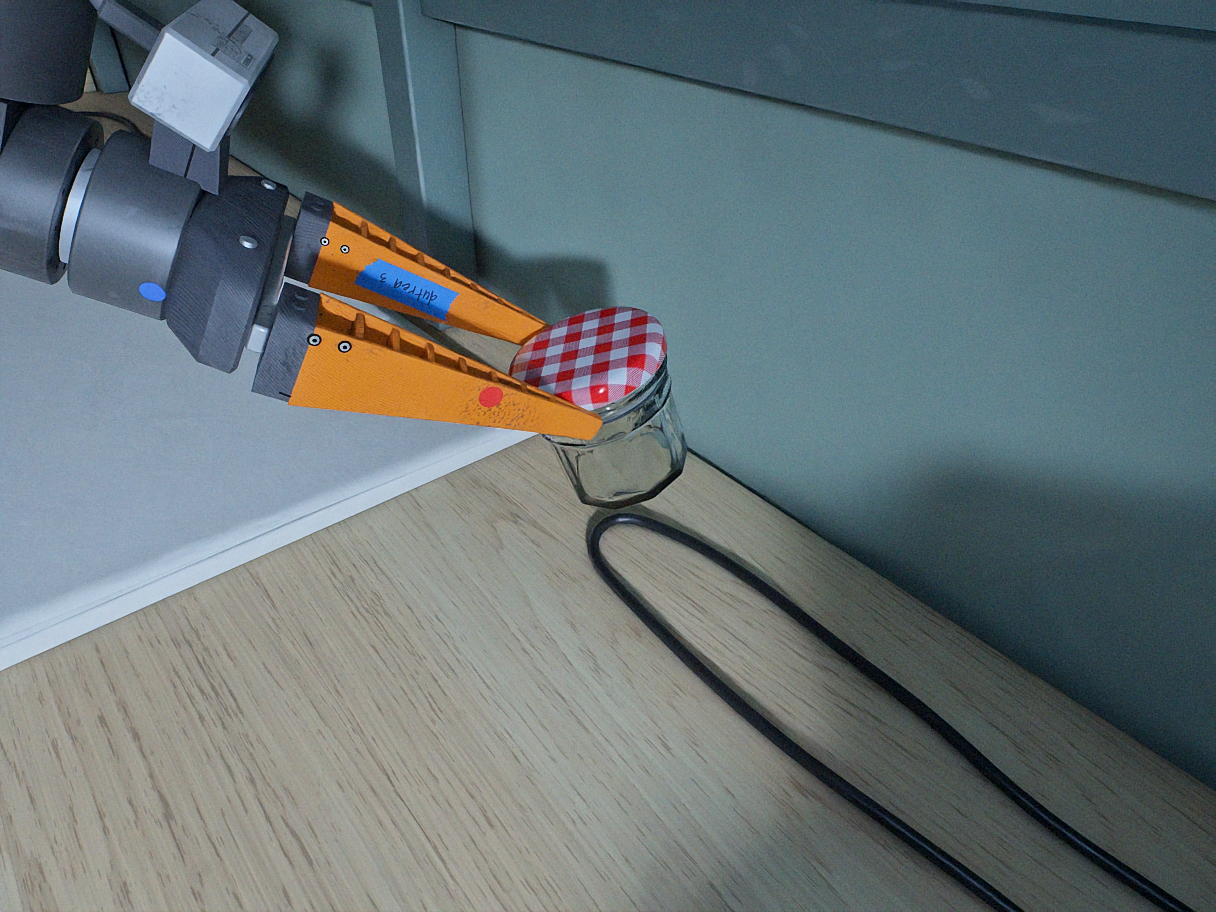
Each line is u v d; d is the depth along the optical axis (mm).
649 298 502
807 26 314
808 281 401
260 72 262
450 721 350
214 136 242
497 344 629
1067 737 346
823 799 322
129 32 244
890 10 287
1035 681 370
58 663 374
